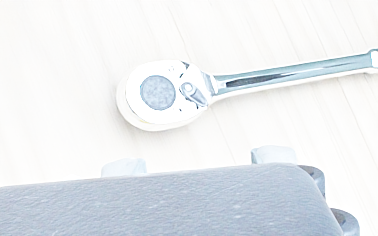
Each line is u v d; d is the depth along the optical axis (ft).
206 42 1.034
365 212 1.086
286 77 0.988
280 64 1.090
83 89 0.915
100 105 0.921
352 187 1.088
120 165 0.458
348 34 1.182
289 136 1.058
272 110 1.056
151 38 0.989
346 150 1.104
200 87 0.899
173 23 1.015
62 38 0.922
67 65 0.914
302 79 1.013
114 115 0.926
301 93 1.094
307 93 1.100
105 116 0.919
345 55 1.076
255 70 0.966
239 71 0.956
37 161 0.858
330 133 1.099
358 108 1.143
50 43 0.912
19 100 0.869
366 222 1.082
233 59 1.049
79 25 0.940
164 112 0.848
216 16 1.057
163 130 0.955
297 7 1.143
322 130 1.092
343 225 0.306
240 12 1.082
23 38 0.895
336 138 1.102
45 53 0.904
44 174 0.857
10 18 0.895
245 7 1.089
